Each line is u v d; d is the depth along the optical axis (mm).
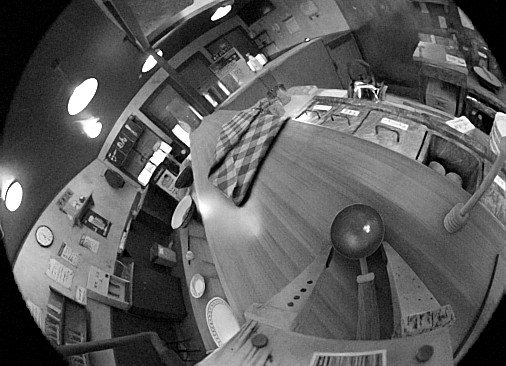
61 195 832
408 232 94
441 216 74
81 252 812
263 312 59
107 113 1429
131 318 830
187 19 541
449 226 60
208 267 525
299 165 228
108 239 1373
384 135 252
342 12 876
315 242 151
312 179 199
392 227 108
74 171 1184
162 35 536
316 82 1255
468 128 129
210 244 245
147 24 325
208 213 301
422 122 192
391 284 56
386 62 1096
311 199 184
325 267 102
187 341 1063
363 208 121
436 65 329
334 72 1276
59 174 732
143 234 2128
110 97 1197
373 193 138
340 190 166
